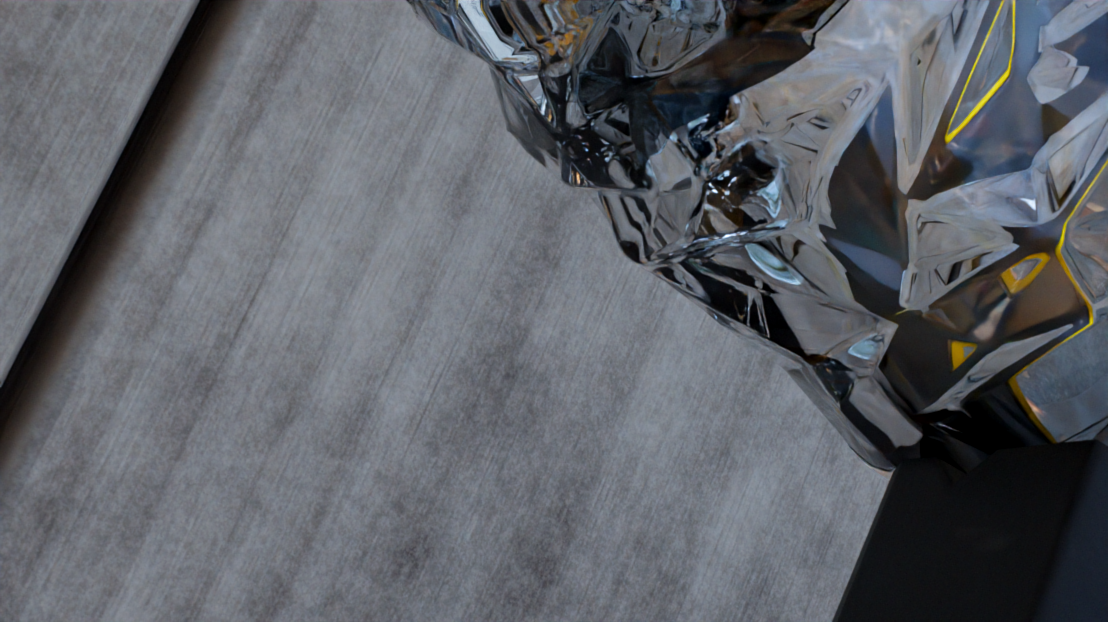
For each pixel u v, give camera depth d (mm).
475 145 257
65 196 224
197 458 235
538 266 264
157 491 232
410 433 253
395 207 250
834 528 299
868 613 91
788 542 293
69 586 225
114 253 230
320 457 245
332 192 245
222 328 236
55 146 223
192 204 233
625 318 273
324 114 244
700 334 282
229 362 237
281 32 240
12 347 222
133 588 230
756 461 289
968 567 86
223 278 236
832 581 299
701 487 283
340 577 247
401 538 252
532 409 264
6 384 230
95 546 227
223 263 236
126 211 231
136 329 229
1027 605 81
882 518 94
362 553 249
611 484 273
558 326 266
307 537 244
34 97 221
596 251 270
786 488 293
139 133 238
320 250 244
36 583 223
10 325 220
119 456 229
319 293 244
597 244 270
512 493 263
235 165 236
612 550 273
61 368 226
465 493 258
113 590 229
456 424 257
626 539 275
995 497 87
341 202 245
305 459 243
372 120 248
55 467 224
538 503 265
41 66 222
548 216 265
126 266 229
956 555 87
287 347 241
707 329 283
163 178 232
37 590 223
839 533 300
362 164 247
